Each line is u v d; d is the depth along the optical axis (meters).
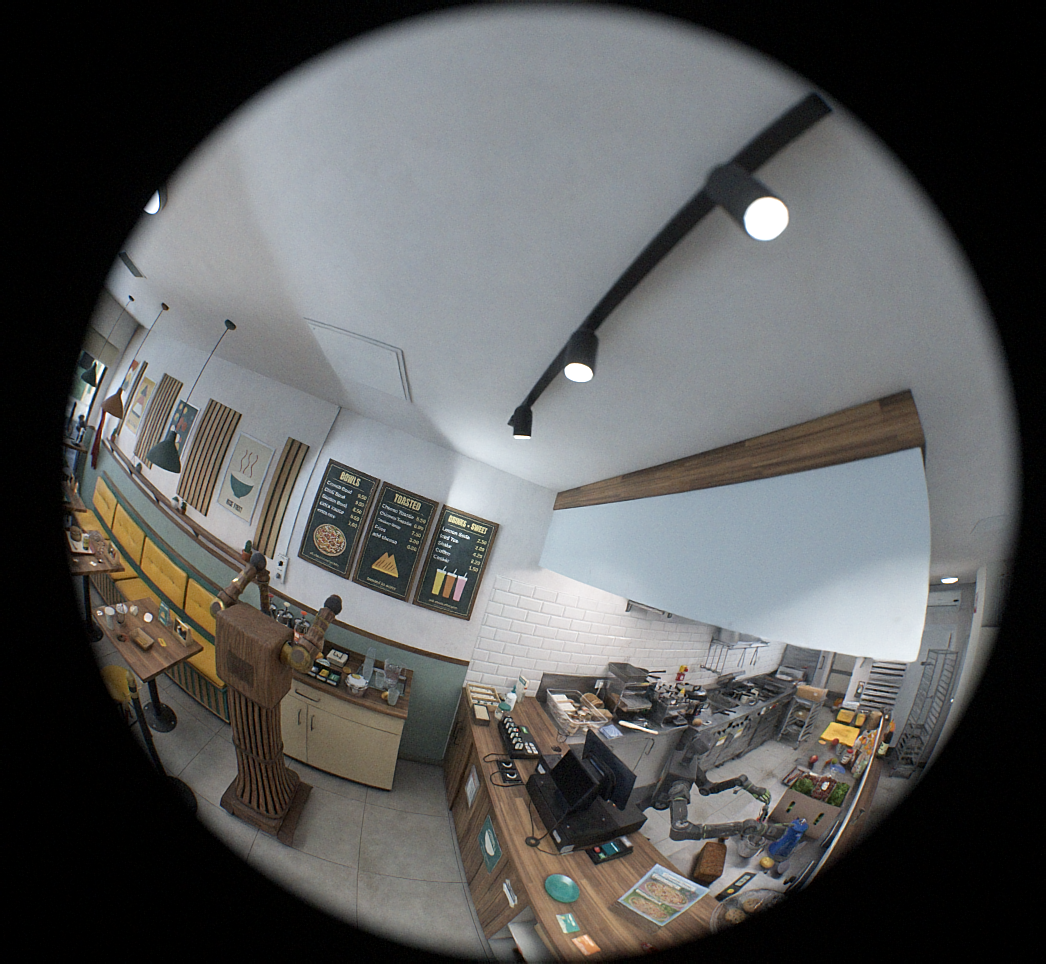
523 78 0.110
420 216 0.377
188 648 0.568
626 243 0.371
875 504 0.342
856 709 1.093
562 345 0.696
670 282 0.416
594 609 2.247
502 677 1.895
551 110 0.162
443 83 0.107
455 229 0.408
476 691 1.697
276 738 0.568
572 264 0.449
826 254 0.199
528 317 0.628
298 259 0.464
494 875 0.394
